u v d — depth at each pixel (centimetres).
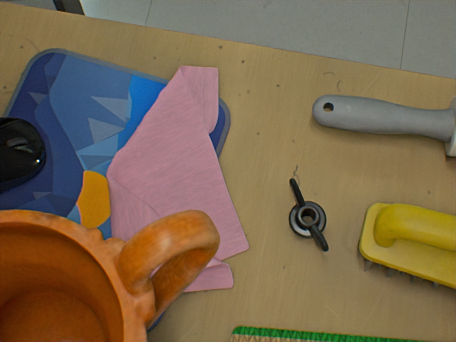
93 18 79.2
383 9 171.3
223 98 76.1
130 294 48.4
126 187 72.3
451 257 67.0
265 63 77.5
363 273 70.2
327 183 73.1
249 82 76.7
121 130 74.6
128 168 72.9
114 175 71.7
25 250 53.1
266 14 170.8
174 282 53.4
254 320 68.7
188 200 71.5
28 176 71.6
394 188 73.0
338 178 73.3
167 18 170.4
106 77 76.6
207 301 69.2
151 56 77.7
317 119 72.4
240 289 69.6
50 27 78.8
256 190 72.9
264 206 72.3
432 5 171.7
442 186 73.0
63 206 72.0
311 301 69.3
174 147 73.5
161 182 72.3
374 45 168.2
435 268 66.7
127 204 70.1
